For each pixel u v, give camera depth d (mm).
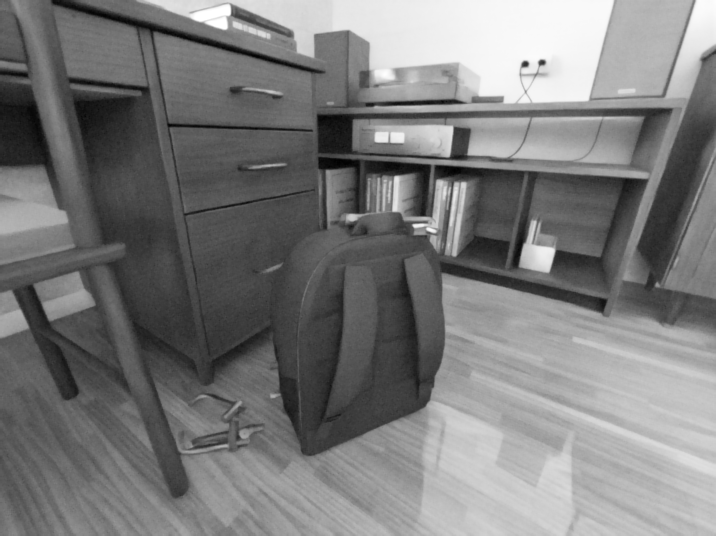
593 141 1319
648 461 603
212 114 600
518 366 848
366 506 519
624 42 940
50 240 345
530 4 1302
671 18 871
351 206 1846
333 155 1519
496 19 1377
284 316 504
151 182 591
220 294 700
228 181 659
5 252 316
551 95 1350
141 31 482
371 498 531
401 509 516
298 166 822
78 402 705
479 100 1150
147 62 497
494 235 1636
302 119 799
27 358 836
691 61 1112
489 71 1447
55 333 593
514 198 1535
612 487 556
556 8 1262
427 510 516
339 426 594
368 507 518
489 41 1414
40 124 815
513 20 1347
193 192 601
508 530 492
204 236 639
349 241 479
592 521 506
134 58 480
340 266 474
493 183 1567
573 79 1297
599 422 685
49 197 945
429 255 549
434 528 492
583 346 937
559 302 1189
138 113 547
